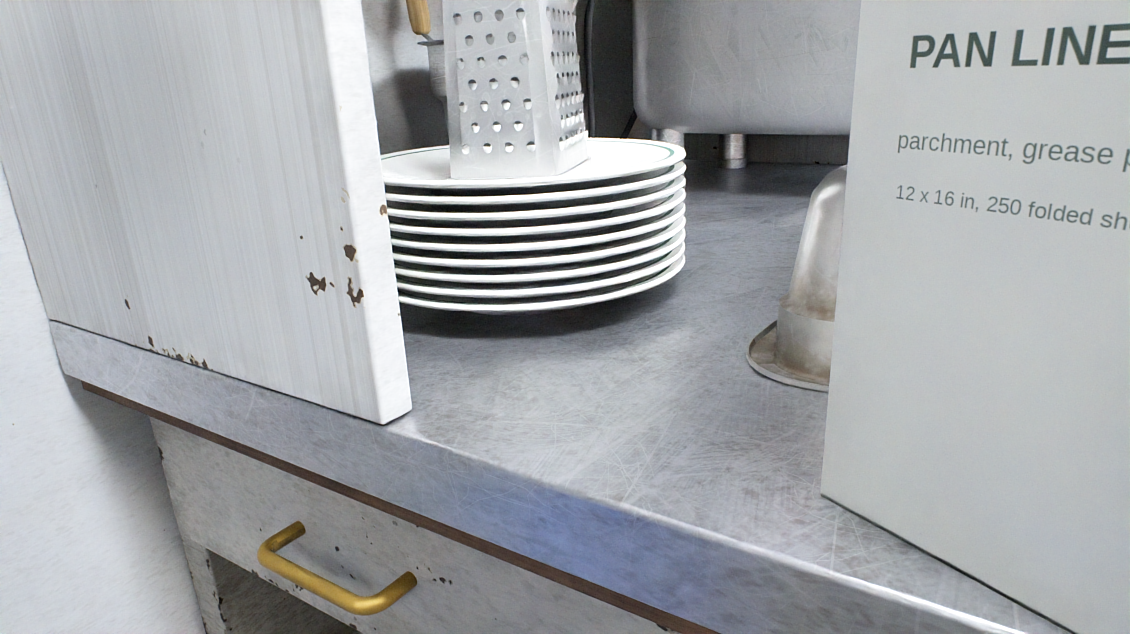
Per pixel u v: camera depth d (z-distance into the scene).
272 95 0.319
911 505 0.245
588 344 0.439
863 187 0.234
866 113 0.228
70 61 0.404
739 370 0.393
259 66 0.318
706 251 0.634
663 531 0.271
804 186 0.917
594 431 0.335
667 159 0.470
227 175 0.356
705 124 0.867
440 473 0.333
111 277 0.456
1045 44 0.182
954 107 0.205
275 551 0.465
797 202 0.822
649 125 0.911
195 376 0.433
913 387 0.235
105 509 0.589
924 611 0.223
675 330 0.455
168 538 0.637
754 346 0.417
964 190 0.207
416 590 0.432
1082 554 0.201
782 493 0.282
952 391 0.224
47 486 0.552
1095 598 0.201
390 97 0.762
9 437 0.526
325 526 0.467
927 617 0.223
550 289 0.437
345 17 0.295
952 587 0.229
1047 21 0.181
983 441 0.219
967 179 0.206
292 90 0.311
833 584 0.238
